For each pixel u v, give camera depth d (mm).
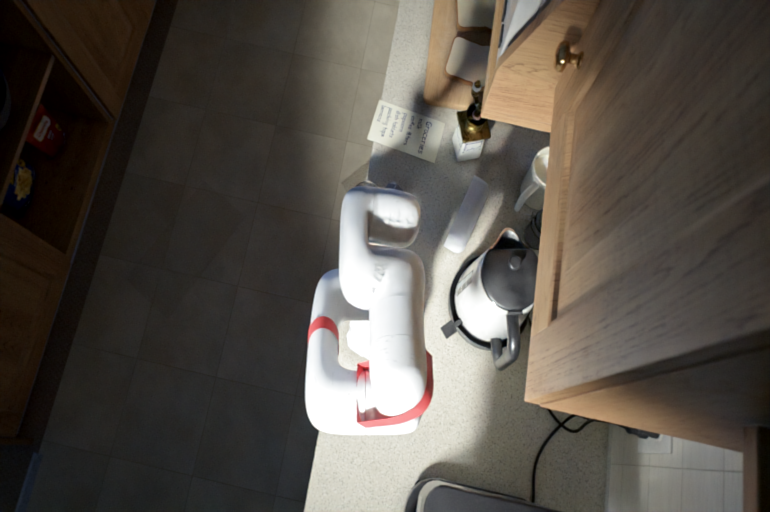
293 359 2085
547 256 702
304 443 2012
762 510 458
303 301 2142
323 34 2443
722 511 777
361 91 2380
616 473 1120
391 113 1340
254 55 2402
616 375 448
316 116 2342
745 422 506
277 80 2377
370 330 771
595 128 599
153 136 2288
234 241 2191
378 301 772
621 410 593
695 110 387
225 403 2036
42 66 1775
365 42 2441
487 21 1379
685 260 365
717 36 374
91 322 2089
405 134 1328
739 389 397
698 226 357
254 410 2034
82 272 2135
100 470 1961
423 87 1363
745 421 501
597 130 592
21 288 1779
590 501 1138
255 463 1988
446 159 1317
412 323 752
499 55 889
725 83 354
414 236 849
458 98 1336
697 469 852
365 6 2488
